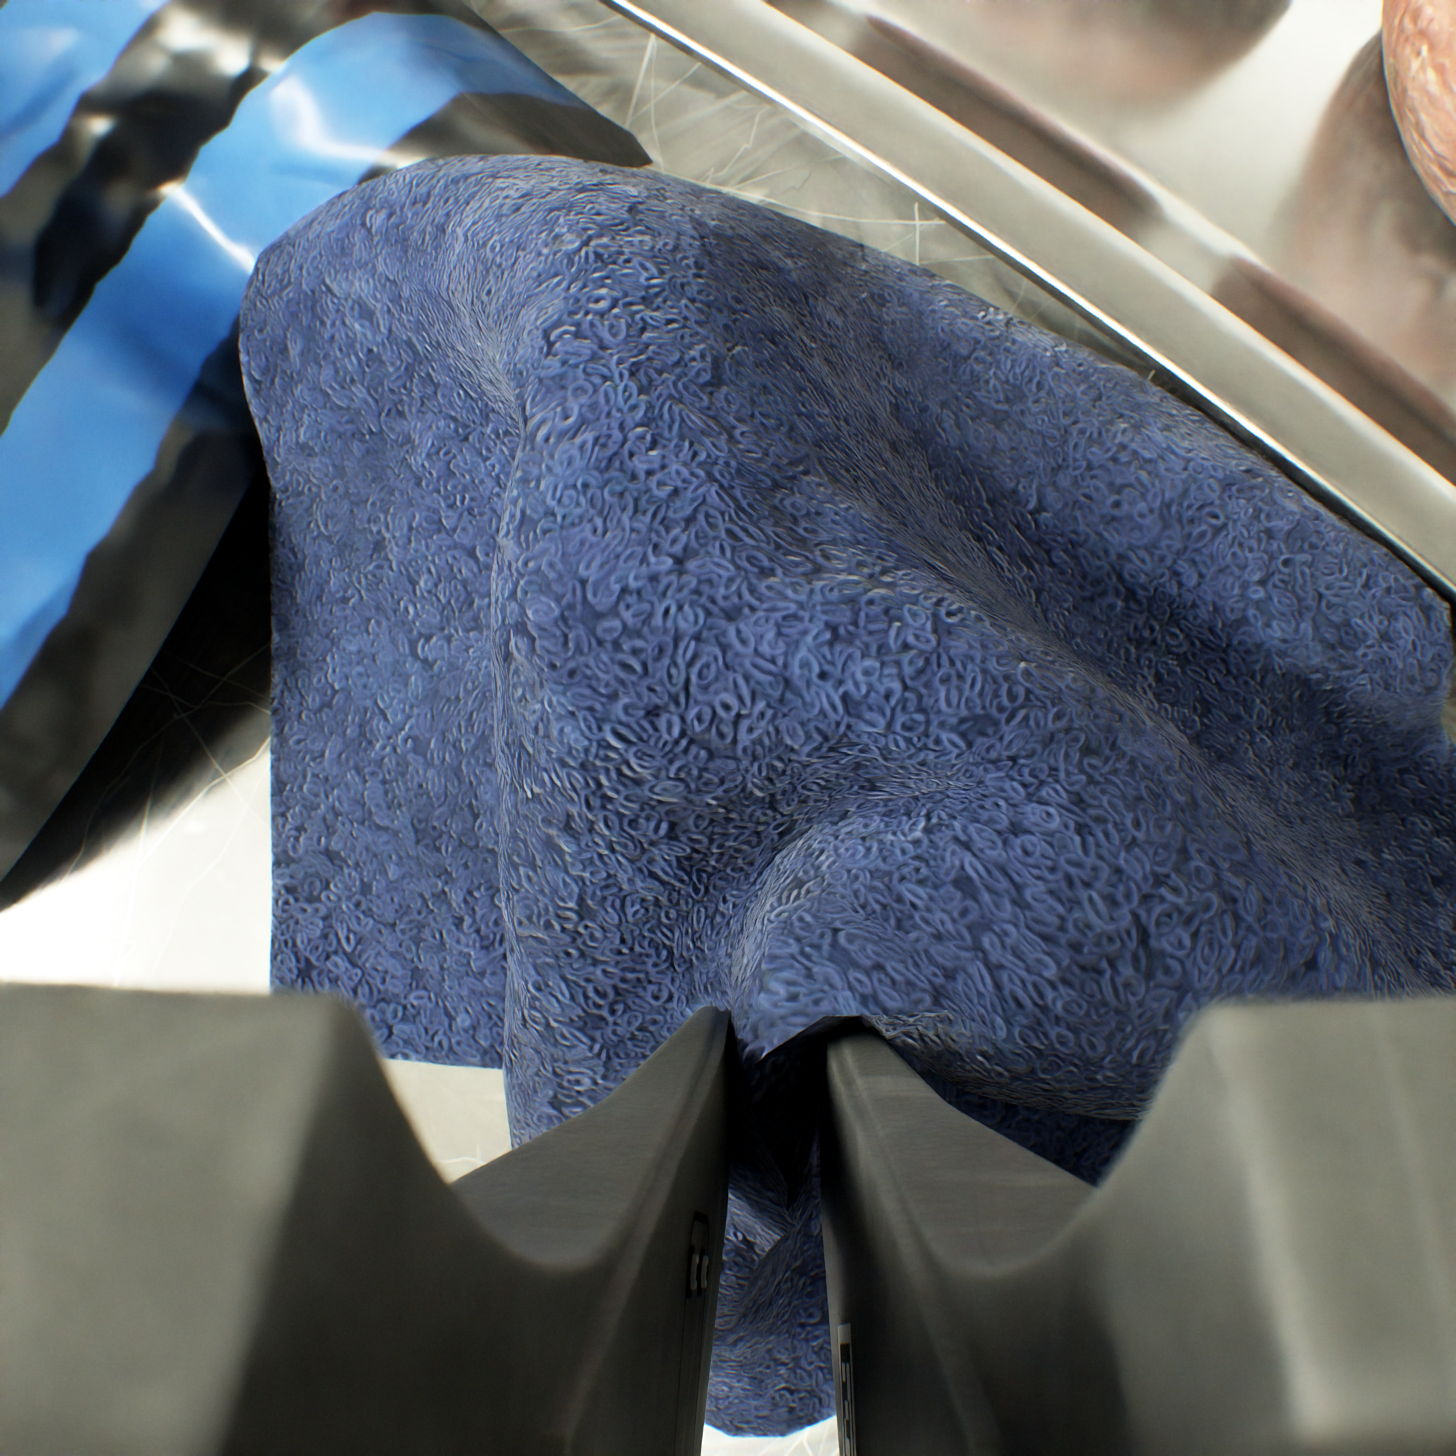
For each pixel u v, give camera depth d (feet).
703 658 0.406
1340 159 0.654
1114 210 0.631
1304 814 0.570
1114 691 0.429
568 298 0.443
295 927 0.627
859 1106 0.342
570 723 0.423
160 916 0.647
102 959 0.646
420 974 0.613
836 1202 0.387
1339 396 0.582
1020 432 0.556
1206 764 0.440
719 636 0.405
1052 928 0.403
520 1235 0.234
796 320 0.493
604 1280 0.223
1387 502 0.570
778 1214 0.461
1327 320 0.639
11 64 0.578
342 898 0.623
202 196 0.629
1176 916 0.406
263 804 0.652
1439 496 0.569
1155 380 0.654
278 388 0.609
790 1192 0.440
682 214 0.490
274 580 0.640
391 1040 0.616
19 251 0.586
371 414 0.590
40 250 0.594
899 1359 0.249
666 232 0.472
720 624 0.405
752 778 0.420
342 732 0.623
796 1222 0.458
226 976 0.640
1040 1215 0.253
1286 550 0.557
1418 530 0.567
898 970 0.402
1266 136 0.658
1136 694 0.556
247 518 0.677
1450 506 0.568
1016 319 0.584
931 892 0.413
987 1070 0.417
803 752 0.413
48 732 0.588
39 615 0.566
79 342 0.589
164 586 0.587
